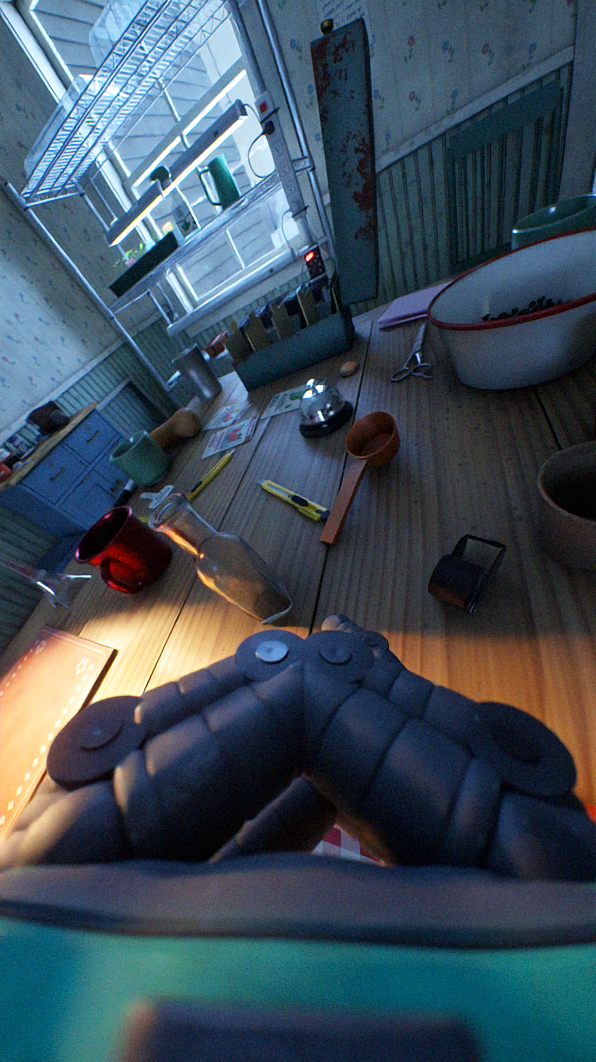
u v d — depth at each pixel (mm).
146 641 310
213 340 1708
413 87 1000
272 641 67
